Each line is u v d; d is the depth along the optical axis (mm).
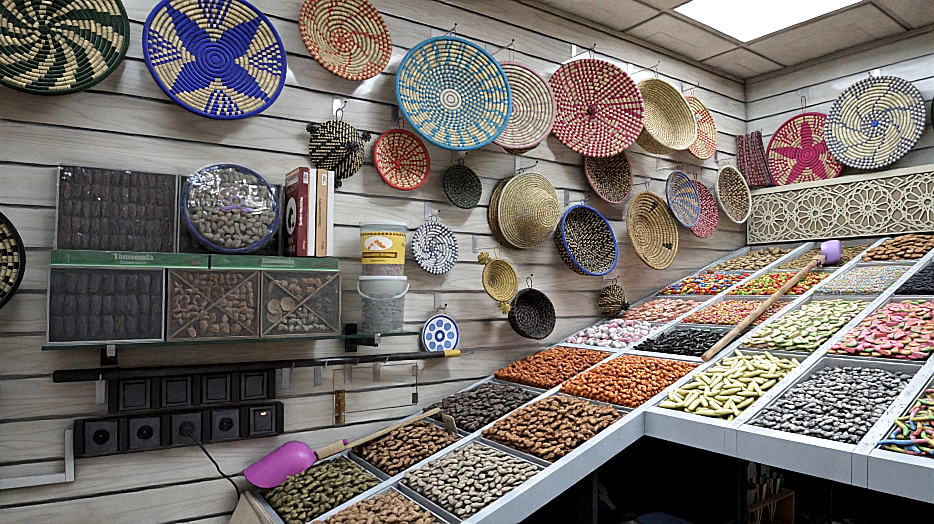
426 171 1958
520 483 1342
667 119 2641
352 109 1883
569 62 2341
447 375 2045
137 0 1534
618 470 2227
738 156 3112
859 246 2623
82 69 1394
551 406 1567
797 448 1191
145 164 1536
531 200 2090
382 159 1893
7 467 1331
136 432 1463
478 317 2129
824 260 2337
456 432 1720
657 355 1902
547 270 2325
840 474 1115
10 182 1361
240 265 1503
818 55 2849
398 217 1962
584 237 2367
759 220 3052
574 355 2037
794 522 2086
